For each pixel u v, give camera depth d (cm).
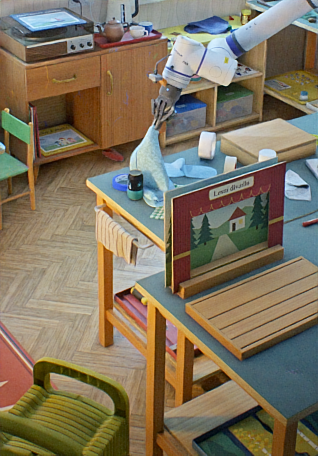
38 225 428.7
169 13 529.1
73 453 191.6
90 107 476.8
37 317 359.6
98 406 216.3
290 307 242.8
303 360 225.9
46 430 194.7
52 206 446.8
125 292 342.3
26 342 344.3
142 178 300.7
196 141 527.0
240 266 259.9
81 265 396.8
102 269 328.7
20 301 369.6
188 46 290.4
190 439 272.2
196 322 239.5
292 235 284.5
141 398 316.7
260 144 332.7
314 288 251.9
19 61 435.6
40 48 433.6
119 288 380.9
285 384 217.1
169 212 245.0
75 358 336.2
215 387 323.5
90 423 211.3
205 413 283.2
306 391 214.9
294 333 235.3
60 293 375.9
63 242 414.8
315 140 339.9
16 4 463.4
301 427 276.6
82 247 411.2
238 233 265.1
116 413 217.4
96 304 369.4
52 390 222.4
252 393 216.1
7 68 450.4
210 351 229.1
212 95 529.0
